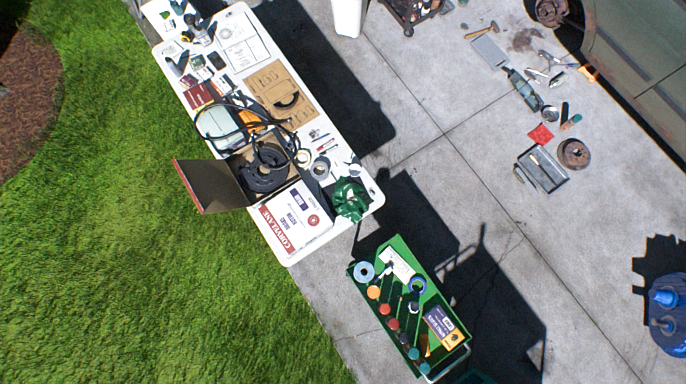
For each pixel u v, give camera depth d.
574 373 2.656
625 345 2.706
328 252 2.881
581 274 2.838
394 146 3.113
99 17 3.455
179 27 2.974
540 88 3.258
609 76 2.737
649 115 2.634
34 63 3.303
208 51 2.501
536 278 2.830
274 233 2.079
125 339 2.698
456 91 3.249
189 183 1.914
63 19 3.444
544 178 3.037
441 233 2.920
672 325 2.500
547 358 2.682
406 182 3.030
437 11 3.279
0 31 3.389
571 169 3.049
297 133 2.344
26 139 3.119
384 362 2.675
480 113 3.193
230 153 2.299
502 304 2.780
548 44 3.376
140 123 3.157
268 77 2.442
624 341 2.713
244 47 2.490
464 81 3.275
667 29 2.213
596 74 3.204
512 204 2.982
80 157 3.053
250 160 2.295
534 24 3.432
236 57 2.474
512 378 2.648
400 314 2.259
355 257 2.871
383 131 3.149
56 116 3.187
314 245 2.159
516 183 3.029
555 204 2.983
